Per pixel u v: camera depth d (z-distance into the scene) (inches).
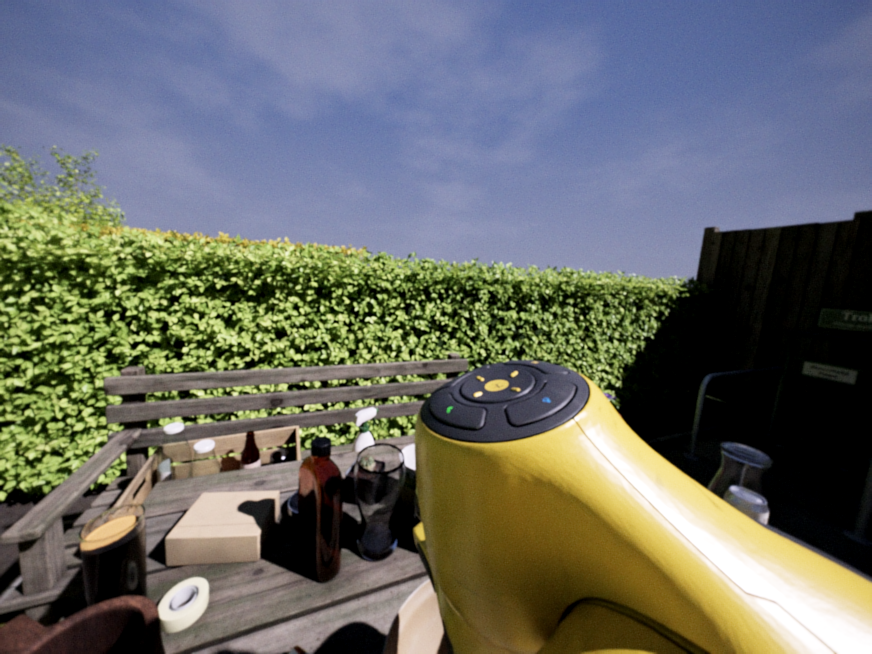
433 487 4.39
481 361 89.55
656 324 116.85
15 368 55.64
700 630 2.63
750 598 2.64
